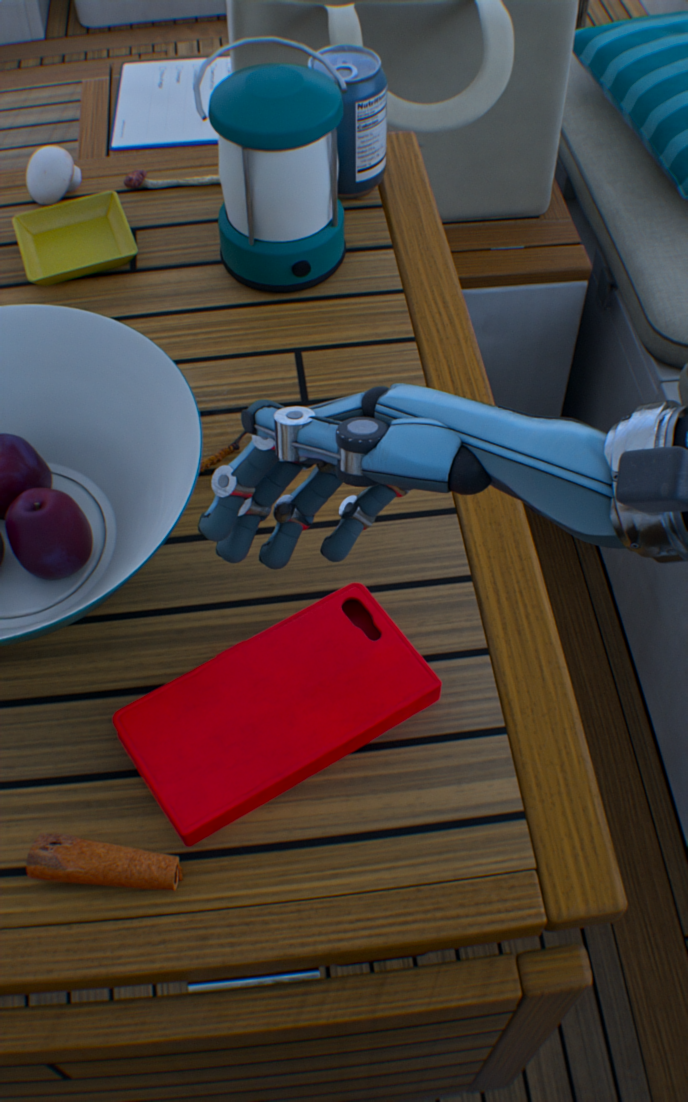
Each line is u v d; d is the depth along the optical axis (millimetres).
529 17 1149
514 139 1281
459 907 583
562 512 459
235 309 841
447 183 1320
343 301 846
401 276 865
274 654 650
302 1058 650
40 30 2426
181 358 812
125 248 866
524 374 1455
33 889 586
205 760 611
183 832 587
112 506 712
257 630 681
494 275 1311
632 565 1441
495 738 640
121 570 655
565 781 624
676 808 1391
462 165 1303
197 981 583
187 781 604
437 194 1331
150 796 619
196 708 630
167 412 675
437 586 700
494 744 638
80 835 605
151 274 865
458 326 831
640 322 1277
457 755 634
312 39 1146
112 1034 569
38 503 654
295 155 755
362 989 586
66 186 897
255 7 1094
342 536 590
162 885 577
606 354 1449
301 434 504
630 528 446
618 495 369
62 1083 647
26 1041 565
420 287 855
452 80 1213
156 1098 720
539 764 630
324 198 799
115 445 712
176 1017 576
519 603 692
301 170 766
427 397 498
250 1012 578
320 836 606
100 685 659
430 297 849
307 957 569
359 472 494
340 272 865
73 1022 573
